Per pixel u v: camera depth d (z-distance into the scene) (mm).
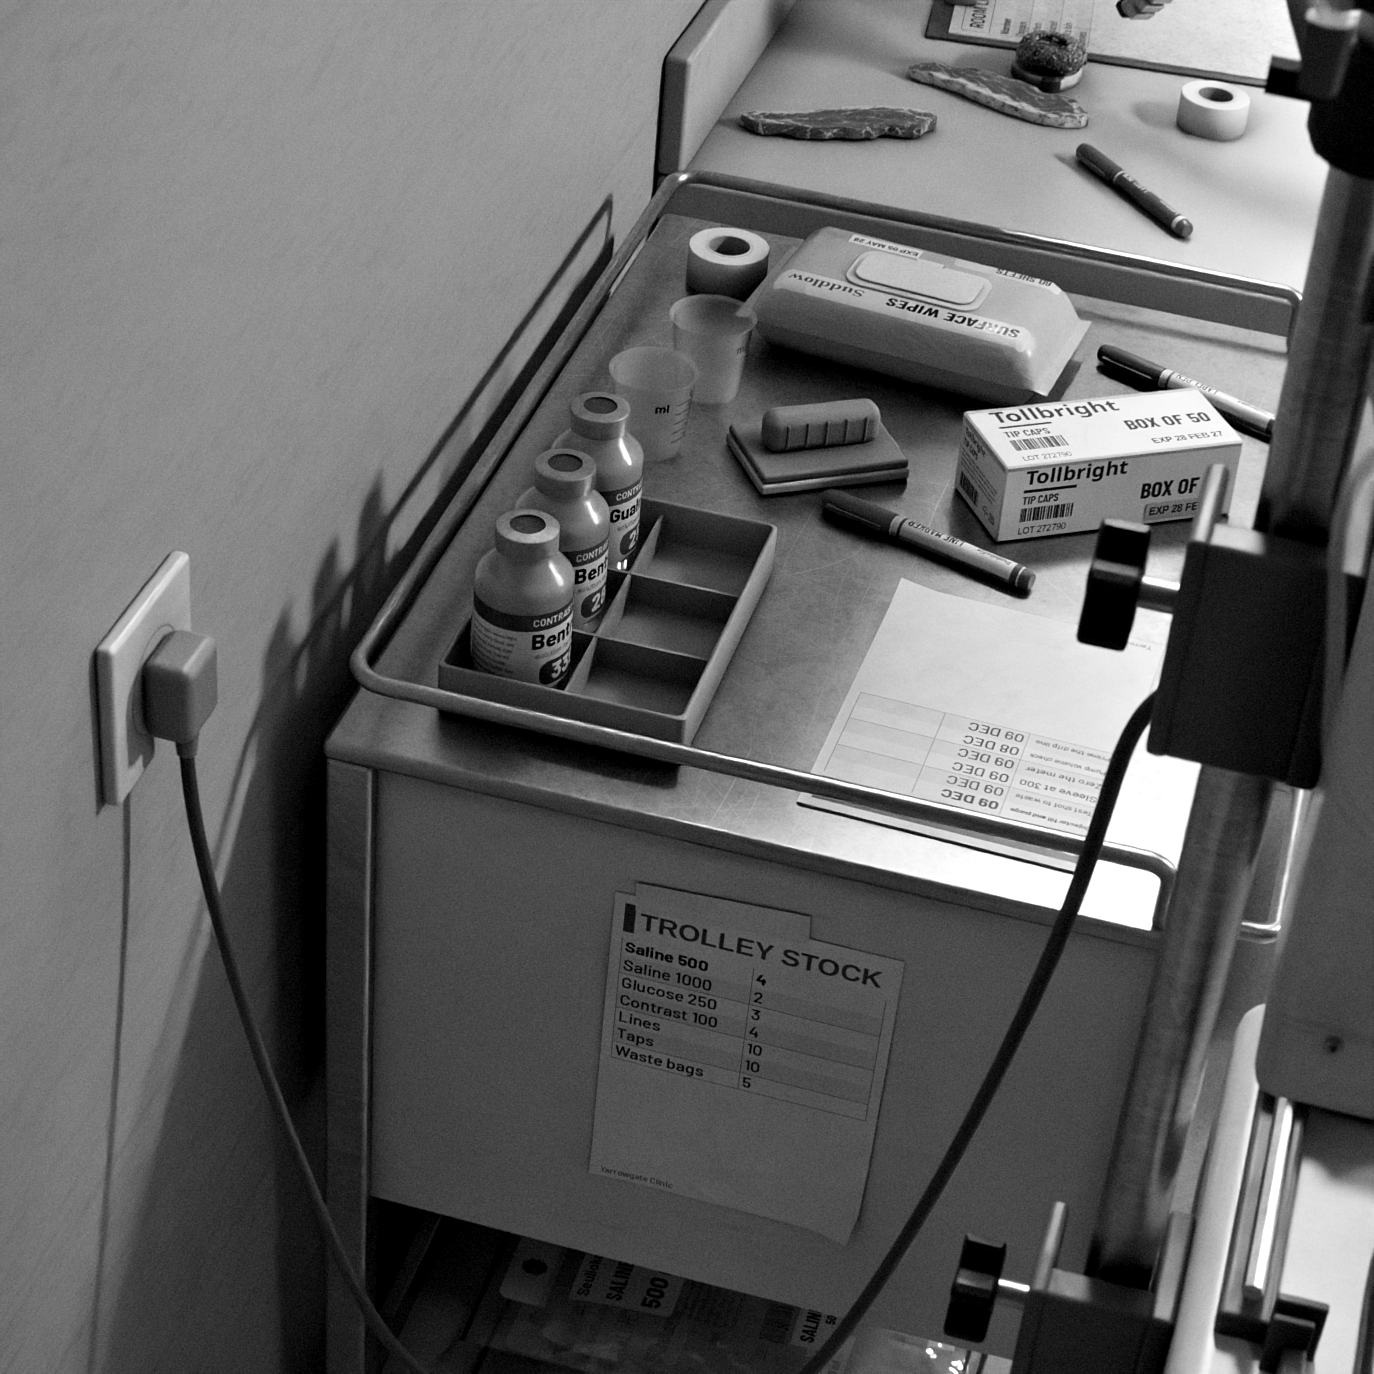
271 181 1338
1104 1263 1072
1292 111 2250
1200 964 982
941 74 2230
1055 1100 1511
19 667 1182
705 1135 1591
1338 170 819
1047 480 1674
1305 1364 1018
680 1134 1596
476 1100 1626
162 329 1251
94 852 1309
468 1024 1595
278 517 1455
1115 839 1479
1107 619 915
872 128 2141
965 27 2319
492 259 1725
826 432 1724
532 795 1480
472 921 1552
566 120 1817
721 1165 1600
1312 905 855
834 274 1834
